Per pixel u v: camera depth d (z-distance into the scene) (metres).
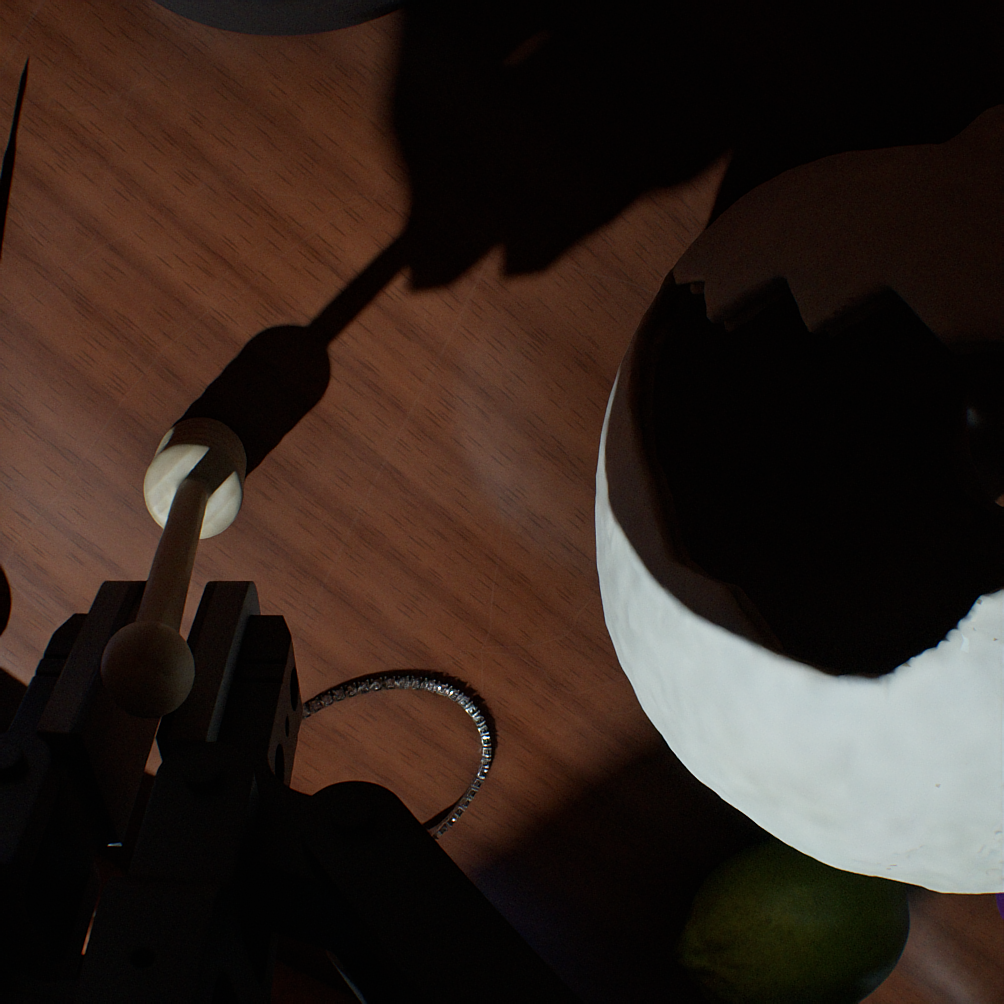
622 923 0.284
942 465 0.243
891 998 0.326
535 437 0.236
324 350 0.220
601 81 0.215
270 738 0.126
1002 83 0.233
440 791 0.258
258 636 0.144
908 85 0.229
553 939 0.281
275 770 0.135
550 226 0.222
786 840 0.163
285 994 0.245
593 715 0.260
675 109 0.220
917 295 0.128
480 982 0.090
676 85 0.218
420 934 0.095
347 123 0.207
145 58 0.193
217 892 0.093
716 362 0.221
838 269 0.136
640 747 0.266
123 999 0.081
